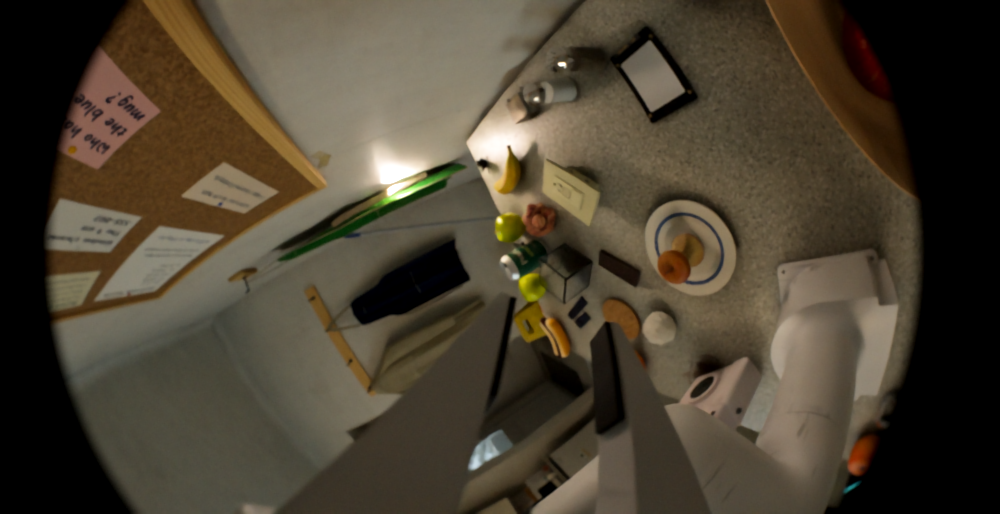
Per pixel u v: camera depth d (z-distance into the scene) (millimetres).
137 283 190
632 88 236
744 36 94
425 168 858
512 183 555
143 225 139
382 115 371
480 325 60
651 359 422
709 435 82
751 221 180
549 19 261
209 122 135
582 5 215
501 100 476
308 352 1368
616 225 382
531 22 260
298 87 199
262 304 1260
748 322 213
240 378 1110
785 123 104
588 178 388
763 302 187
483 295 1797
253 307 1233
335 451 1375
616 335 65
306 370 1354
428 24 207
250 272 751
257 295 1248
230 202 288
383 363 1451
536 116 418
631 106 256
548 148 437
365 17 158
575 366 2518
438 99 408
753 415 208
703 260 255
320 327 1407
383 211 948
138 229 133
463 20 221
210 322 1047
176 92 77
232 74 110
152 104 61
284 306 1320
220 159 193
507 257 581
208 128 140
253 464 750
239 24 81
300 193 452
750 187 168
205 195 220
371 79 263
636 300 408
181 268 314
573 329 669
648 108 233
